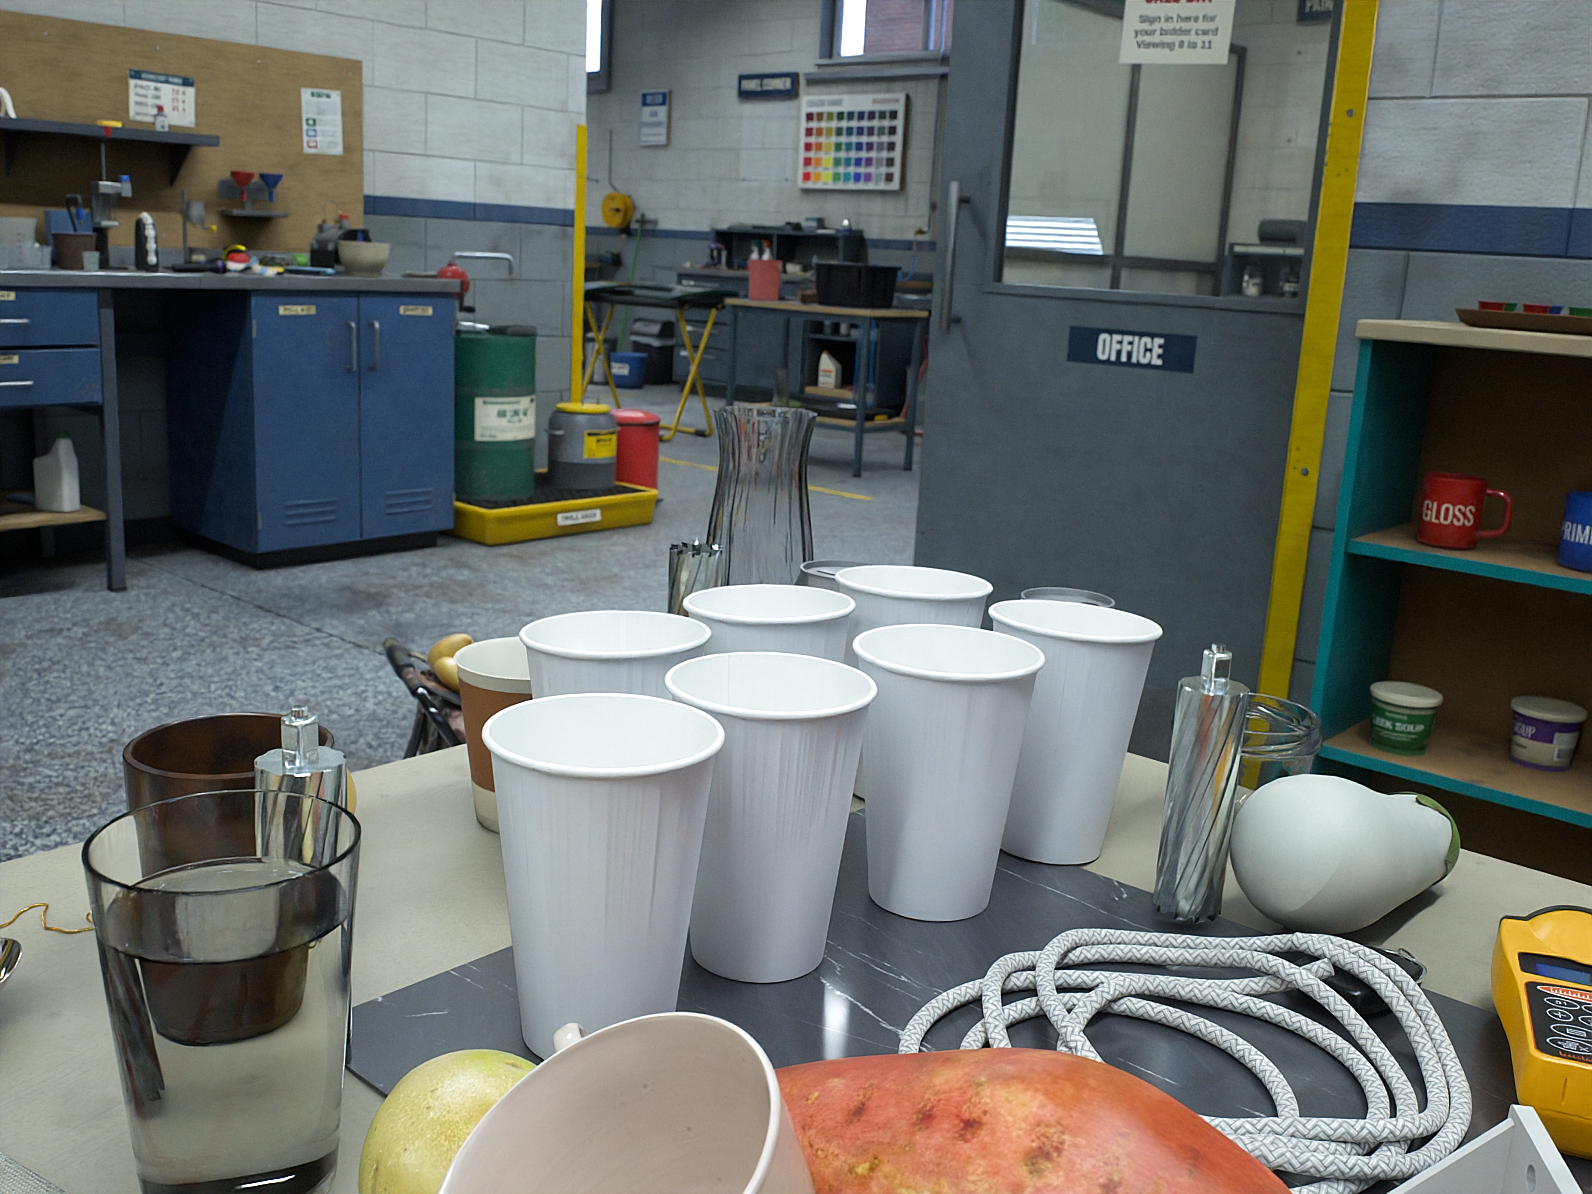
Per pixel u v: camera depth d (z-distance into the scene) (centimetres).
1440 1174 44.5
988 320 294.3
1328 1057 57.9
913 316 707.9
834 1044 57.1
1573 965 58.4
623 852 51.4
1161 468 277.9
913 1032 56.8
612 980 53.1
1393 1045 59.1
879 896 69.3
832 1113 41.8
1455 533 196.3
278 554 454.9
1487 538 197.5
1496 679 214.8
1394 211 216.9
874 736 67.1
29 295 378.8
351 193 504.4
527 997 54.6
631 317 1156.5
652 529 547.6
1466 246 210.9
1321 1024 60.5
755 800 58.7
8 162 417.6
